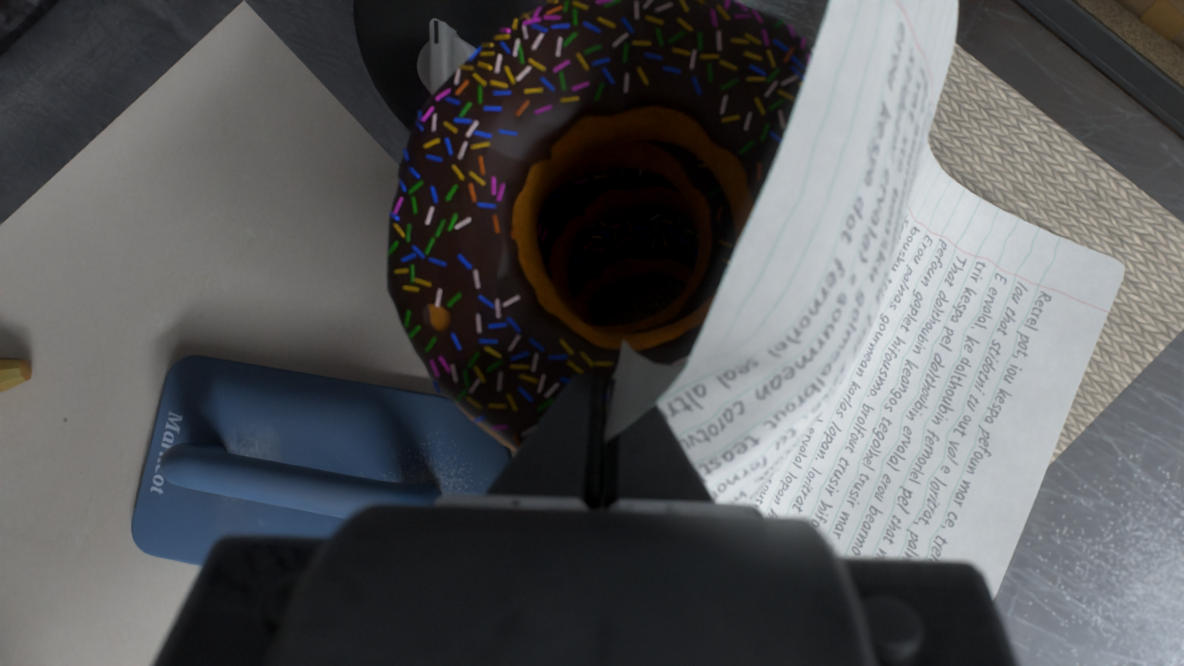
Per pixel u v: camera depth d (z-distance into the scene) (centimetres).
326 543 6.5
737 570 6.2
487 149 16.1
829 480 29.8
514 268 16.1
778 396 14.9
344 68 35.5
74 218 35.7
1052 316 29.8
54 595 33.2
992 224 30.1
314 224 34.3
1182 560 28.7
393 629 5.7
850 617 5.8
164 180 35.4
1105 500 29.2
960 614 8.1
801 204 12.2
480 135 16.1
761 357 14.0
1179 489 29.0
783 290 12.8
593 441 12.8
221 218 34.9
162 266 34.9
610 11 16.0
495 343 15.9
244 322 34.0
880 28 12.8
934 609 8.1
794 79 16.0
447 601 5.9
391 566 6.2
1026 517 28.8
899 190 15.3
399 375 32.9
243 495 28.6
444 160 16.2
